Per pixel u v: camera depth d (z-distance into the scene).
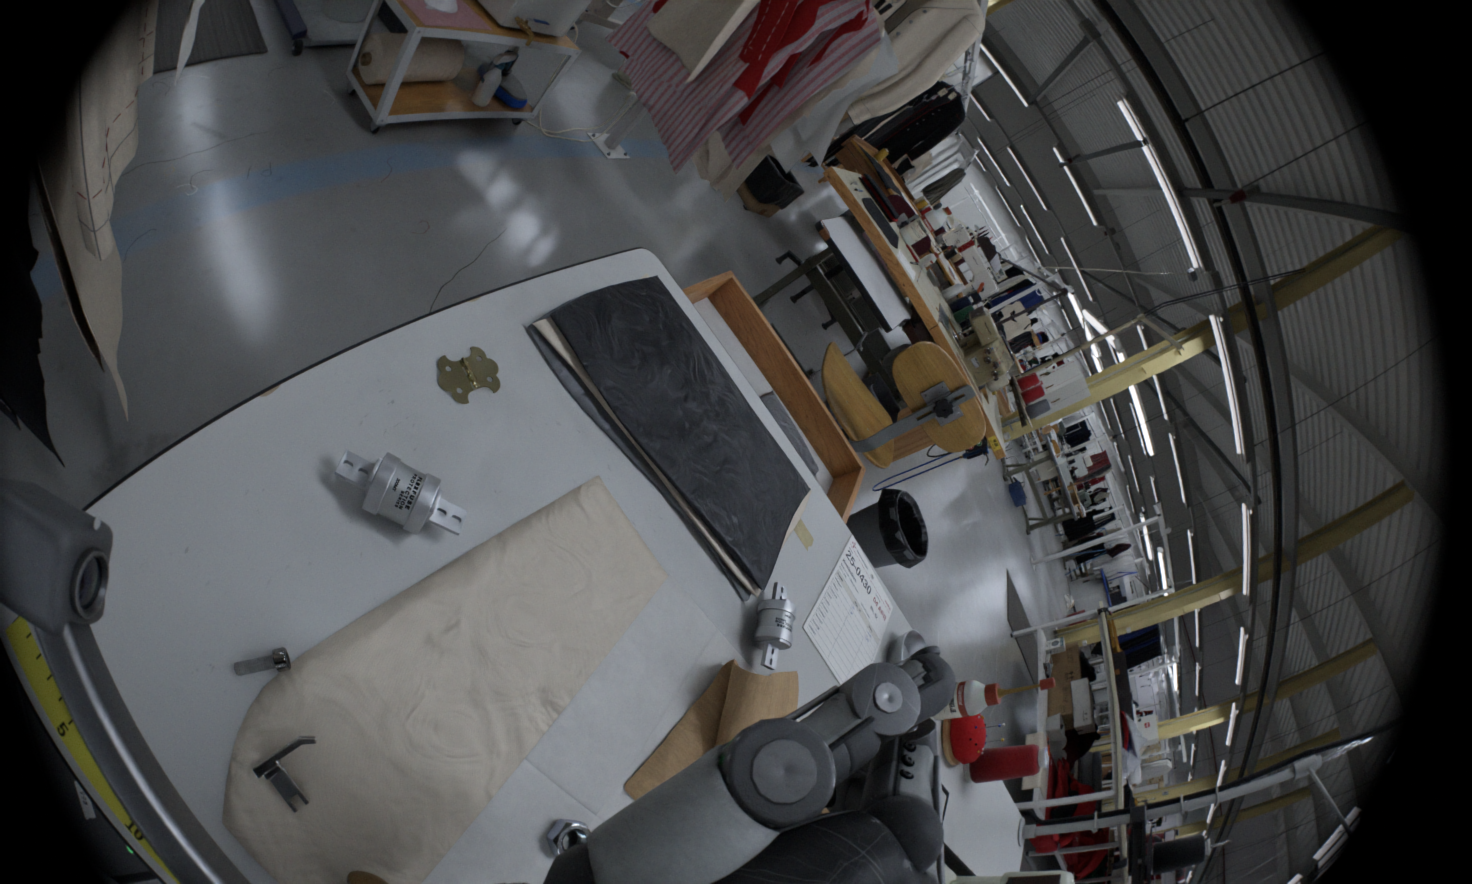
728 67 0.931
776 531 0.383
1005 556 4.322
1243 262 5.110
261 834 0.095
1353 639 3.019
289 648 0.141
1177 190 2.174
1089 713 2.611
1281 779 0.274
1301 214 2.686
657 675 0.268
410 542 0.200
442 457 0.227
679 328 0.391
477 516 0.230
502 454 0.254
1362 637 2.704
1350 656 2.507
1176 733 4.798
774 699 0.292
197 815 0.078
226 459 0.143
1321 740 3.025
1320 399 3.546
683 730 0.260
